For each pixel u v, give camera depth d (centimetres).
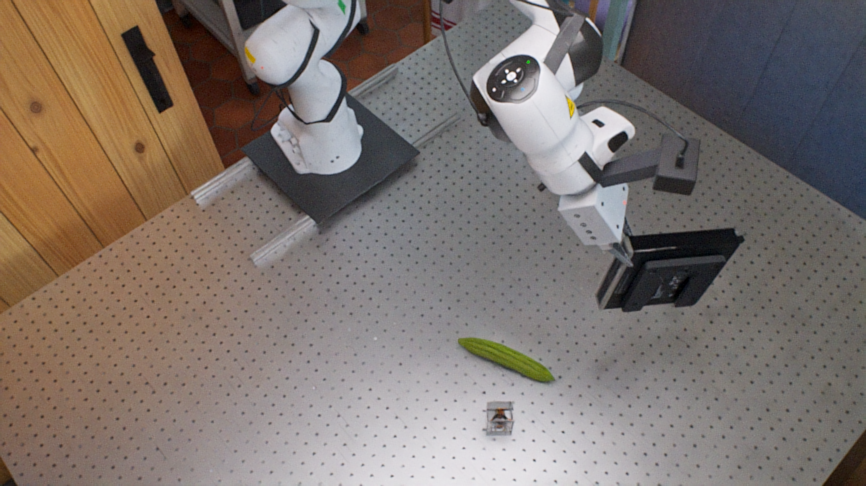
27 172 146.7
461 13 230.7
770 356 134.1
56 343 138.9
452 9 233.8
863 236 148.6
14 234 153.4
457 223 152.7
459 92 174.5
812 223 150.7
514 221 152.7
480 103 90.1
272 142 163.2
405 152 160.7
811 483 121.0
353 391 132.1
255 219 154.5
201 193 156.6
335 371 135.3
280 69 126.9
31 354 137.7
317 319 140.6
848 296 140.8
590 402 129.9
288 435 127.7
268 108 281.0
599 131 89.6
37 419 130.4
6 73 131.2
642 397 130.2
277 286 145.0
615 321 138.9
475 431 127.3
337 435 128.7
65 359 137.0
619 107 170.5
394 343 137.3
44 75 136.8
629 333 137.4
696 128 166.6
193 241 151.6
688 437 125.9
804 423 126.8
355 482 122.8
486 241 150.0
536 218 153.0
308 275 146.3
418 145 163.0
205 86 288.6
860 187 180.6
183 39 304.8
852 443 124.7
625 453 125.1
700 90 209.8
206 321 140.9
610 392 130.8
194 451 126.5
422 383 132.6
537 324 138.9
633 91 173.4
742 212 152.6
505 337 137.5
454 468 123.8
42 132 143.7
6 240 152.8
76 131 149.2
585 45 87.3
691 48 204.5
